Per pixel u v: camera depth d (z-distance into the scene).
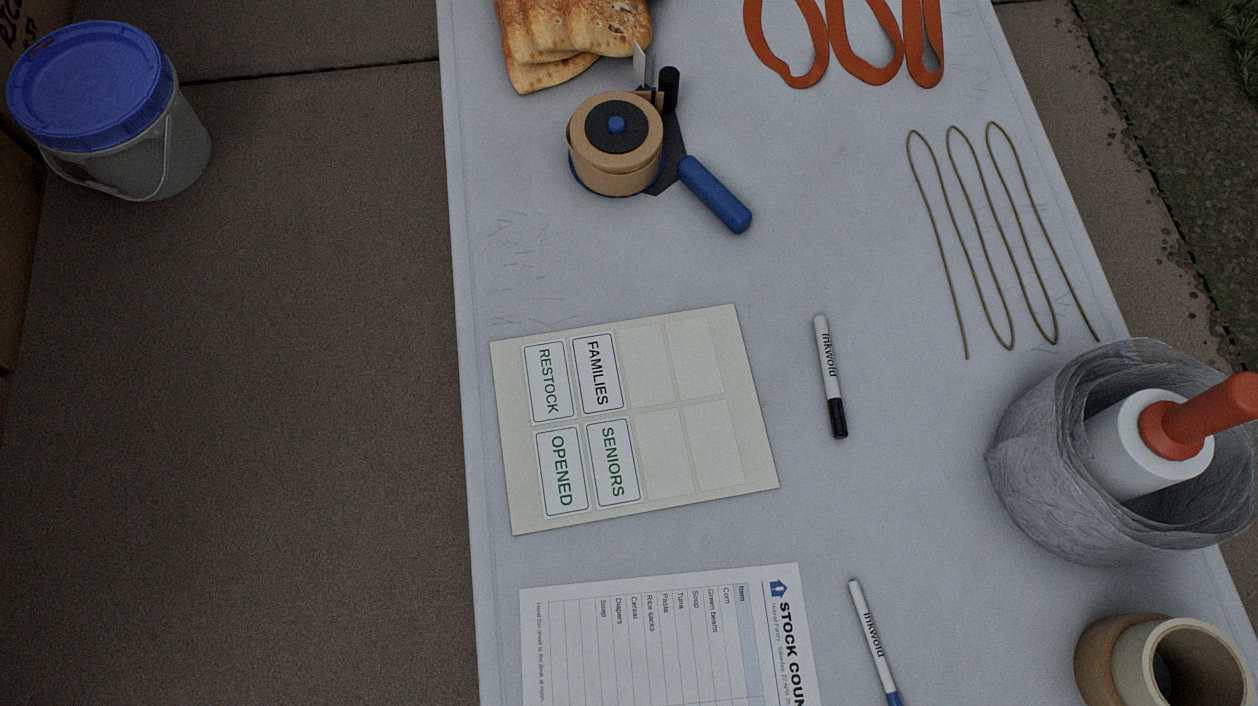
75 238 1.754
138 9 2.012
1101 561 0.797
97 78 1.627
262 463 1.568
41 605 1.458
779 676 0.749
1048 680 0.753
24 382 1.623
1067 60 2.009
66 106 1.600
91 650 1.430
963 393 0.864
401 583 1.485
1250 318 1.730
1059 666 0.758
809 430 0.844
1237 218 1.828
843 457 0.834
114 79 1.627
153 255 1.742
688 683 0.745
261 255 1.747
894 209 0.954
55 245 1.746
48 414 1.598
